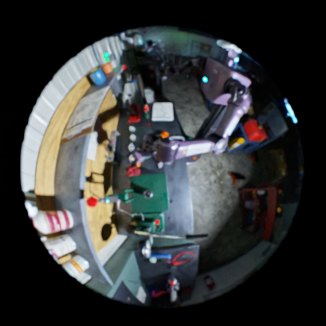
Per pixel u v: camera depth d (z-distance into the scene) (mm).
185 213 647
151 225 543
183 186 696
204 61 289
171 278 414
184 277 471
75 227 164
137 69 754
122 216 647
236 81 207
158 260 515
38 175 116
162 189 467
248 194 1325
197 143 315
